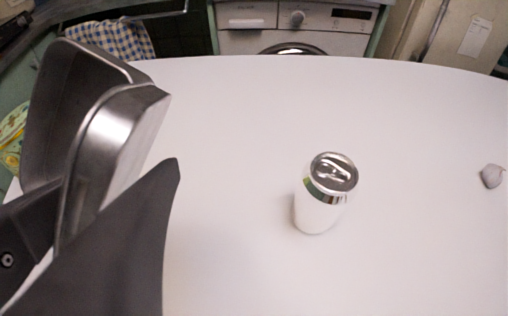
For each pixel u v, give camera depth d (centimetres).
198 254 29.6
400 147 40.7
